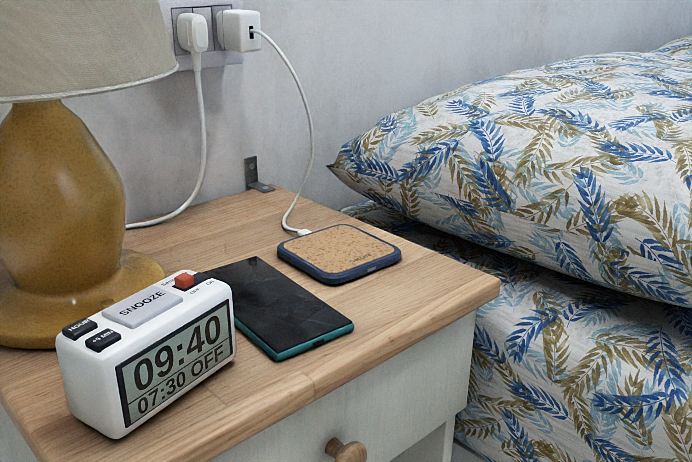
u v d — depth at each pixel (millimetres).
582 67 840
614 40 1385
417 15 940
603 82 755
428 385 588
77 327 380
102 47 401
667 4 1514
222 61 696
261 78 786
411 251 642
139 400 388
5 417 514
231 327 450
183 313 408
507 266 701
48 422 406
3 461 600
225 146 780
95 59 398
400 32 927
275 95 808
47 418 409
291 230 672
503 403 668
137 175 711
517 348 635
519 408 653
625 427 567
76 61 390
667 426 537
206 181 776
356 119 919
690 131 613
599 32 1328
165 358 399
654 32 1511
